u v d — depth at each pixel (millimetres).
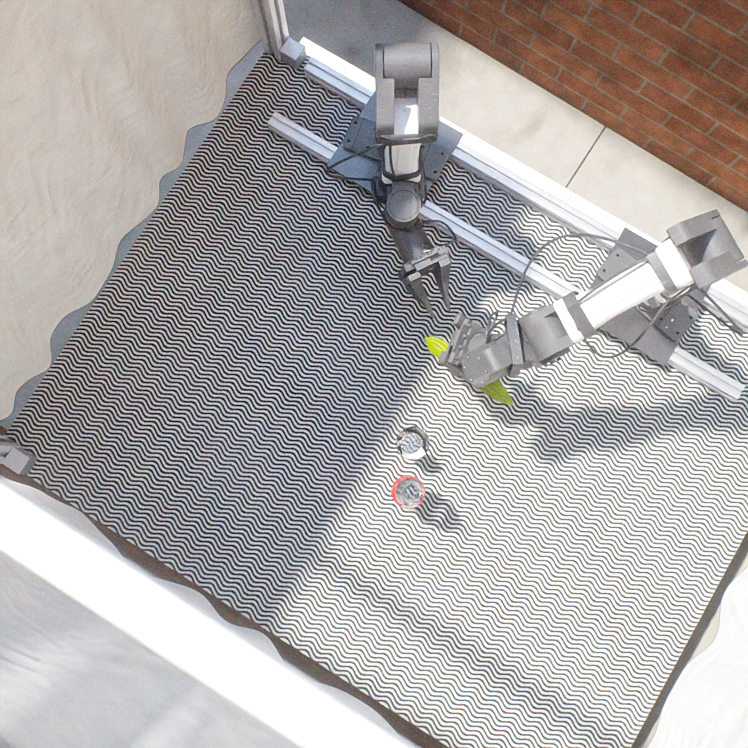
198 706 924
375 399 1431
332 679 1885
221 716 936
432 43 1058
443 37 2368
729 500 1404
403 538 1397
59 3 944
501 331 1448
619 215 2290
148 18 1147
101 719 778
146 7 1123
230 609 1904
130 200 1378
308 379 1436
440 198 1483
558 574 1387
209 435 1423
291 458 1417
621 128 2288
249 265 1466
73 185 1211
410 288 1330
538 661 1367
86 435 1423
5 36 889
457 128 1506
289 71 1519
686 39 1820
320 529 1399
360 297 1457
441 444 1419
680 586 1384
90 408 1430
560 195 1487
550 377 1436
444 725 1353
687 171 2284
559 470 1412
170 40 1218
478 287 1459
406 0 2356
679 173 2307
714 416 1425
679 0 1729
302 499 1407
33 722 686
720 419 1424
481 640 1372
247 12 1417
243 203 1483
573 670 1365
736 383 1403
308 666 1861
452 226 1444
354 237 1473
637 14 1842
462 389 1433
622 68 2047
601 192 2300
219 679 493
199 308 1455
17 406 2218
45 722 700
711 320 1449
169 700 914
